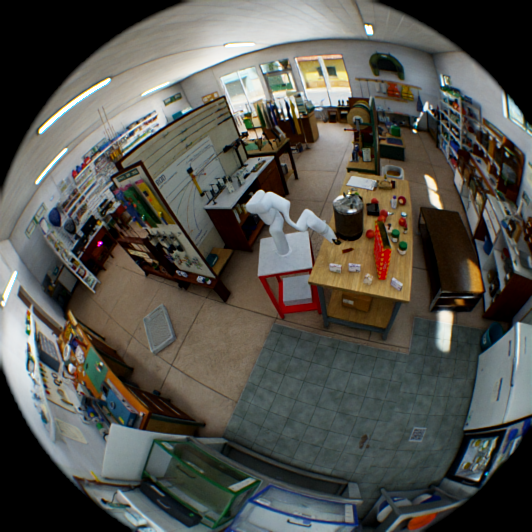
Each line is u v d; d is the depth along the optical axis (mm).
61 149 2072
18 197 1082
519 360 681
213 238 3026
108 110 2769
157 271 3182
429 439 1250
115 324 3055
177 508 530
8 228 1214
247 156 3264
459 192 2734
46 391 676
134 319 2998
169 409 1699
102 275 4093
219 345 2435
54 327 2462
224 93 6166
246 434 1778
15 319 816
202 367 2315
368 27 1325
